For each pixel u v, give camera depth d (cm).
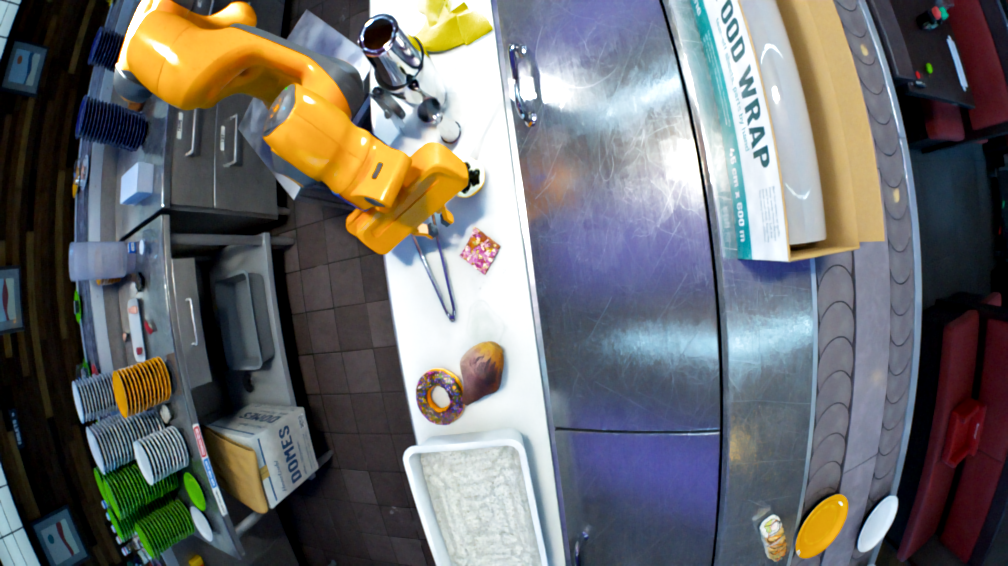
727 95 43.0
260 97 76.4
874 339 48.6
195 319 98.3
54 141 105.1
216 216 119.4
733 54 38.5
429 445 62.6
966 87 62.0
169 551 83.2
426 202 52.8
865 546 46.9
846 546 49.7
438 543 65.1
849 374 49.9
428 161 47.8
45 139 91.7
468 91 68.0
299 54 41.5
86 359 80.2
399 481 172.7
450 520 66.6
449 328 70.1
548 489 69.4
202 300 150.3
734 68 39.2
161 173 84.1
